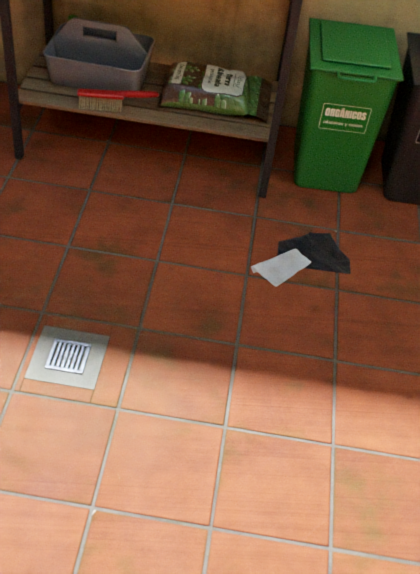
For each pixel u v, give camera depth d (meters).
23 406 2.113
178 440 2.084
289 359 2.316
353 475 2.058
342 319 2.448
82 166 2.866
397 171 2.783
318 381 2.268
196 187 2.842
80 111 2.718
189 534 1.901
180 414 2.142
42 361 2.224
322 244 2.655
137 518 1.918
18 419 2.083
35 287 2.423
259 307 2.453
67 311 2.367
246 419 2.151
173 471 2.017
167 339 2.326
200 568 1.844
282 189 2.880
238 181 2.889
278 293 2.503
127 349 2.284
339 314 2.462
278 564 1.868
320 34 2.668
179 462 2.037
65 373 2.202
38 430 2.065
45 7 2.909
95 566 1.823
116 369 2.230
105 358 2.254
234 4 2.843
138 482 1.986
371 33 2.687
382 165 3.010
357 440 2.137
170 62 3.045
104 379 2.201
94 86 2.783
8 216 2.639
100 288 2.446
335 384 2.268
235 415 2.157
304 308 2.467
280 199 2.838
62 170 2.839
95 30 2.892
